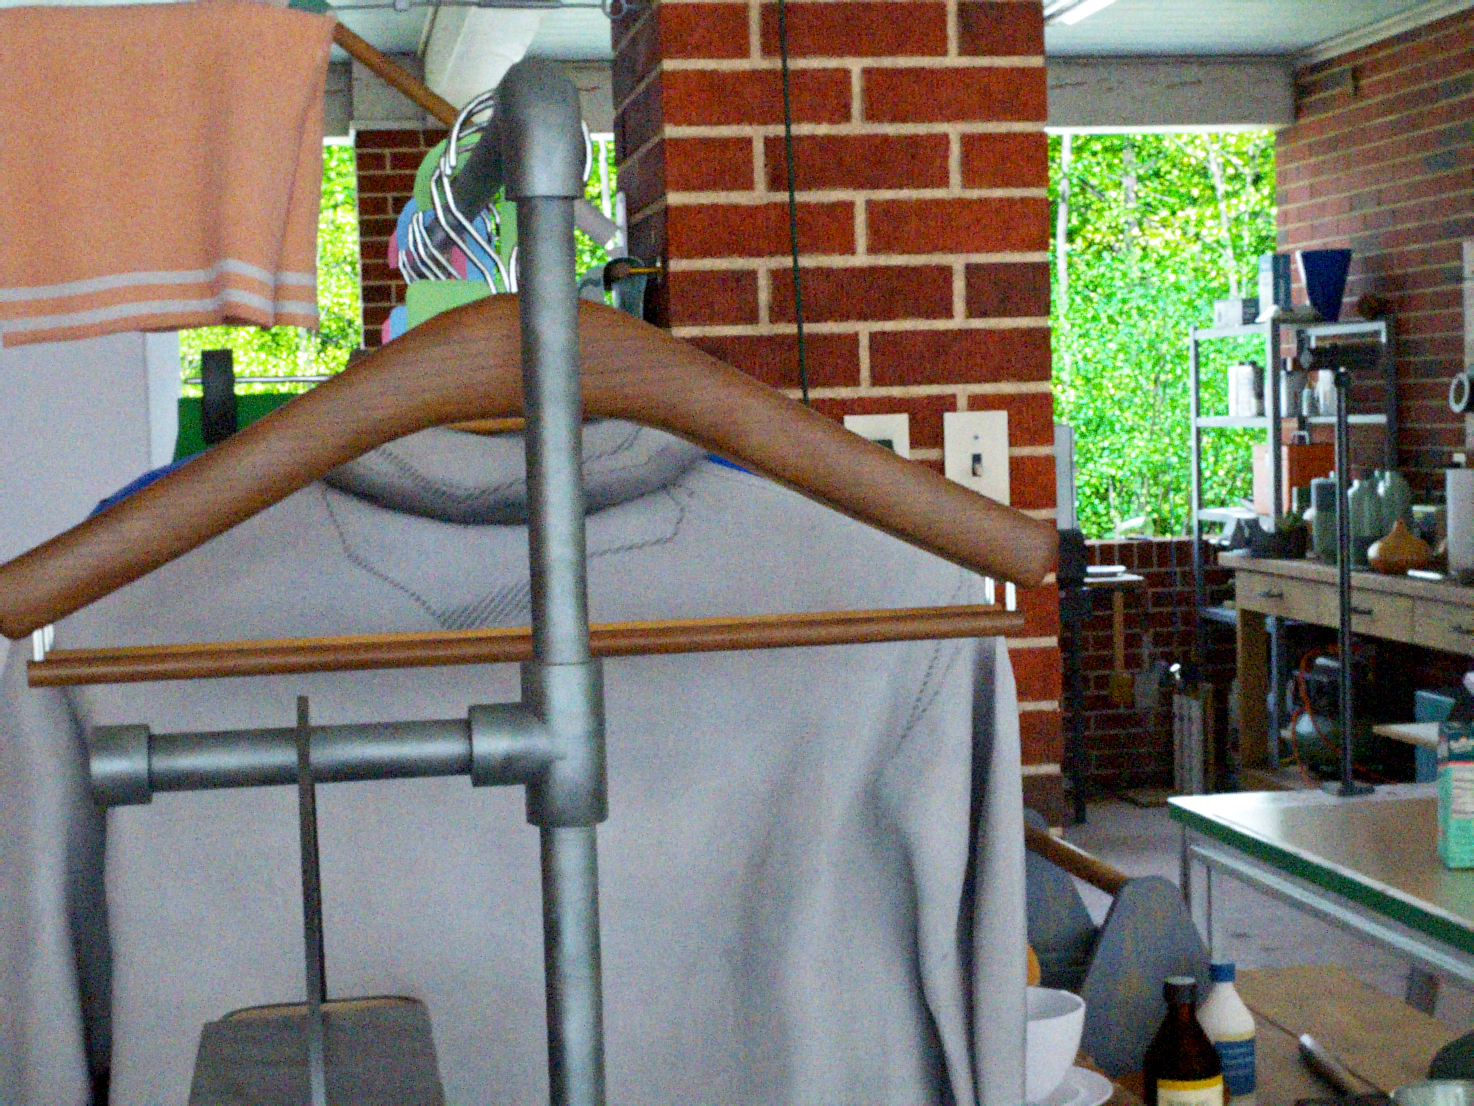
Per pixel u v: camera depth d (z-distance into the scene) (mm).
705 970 1149
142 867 1076
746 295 2567
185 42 2410
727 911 1147
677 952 1143
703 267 2561
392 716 1112
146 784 860
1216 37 7944
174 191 2426
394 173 7720
